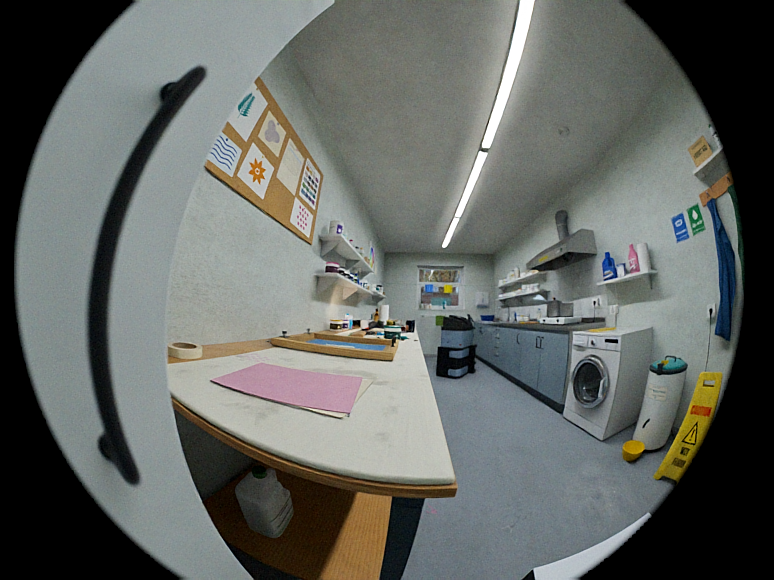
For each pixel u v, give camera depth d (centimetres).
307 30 68.8
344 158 202.4
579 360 122.6
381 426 27.1
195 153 9.3
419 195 269.2
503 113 123.2
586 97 74.3
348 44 82.6
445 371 308.8
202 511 5.0
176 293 48.2
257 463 65.4
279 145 95.4
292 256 122.3
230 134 61.3
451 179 226.7
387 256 540.2
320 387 40.4
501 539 30.4
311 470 16.5
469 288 493.0
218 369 39.4
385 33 74.8
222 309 68.9
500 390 227.0
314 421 26.7
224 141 59.2
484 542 31.9
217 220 65.0
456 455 108.5
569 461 64.9
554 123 113.8
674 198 44.6
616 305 120.7
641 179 77.5
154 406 6.0
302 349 78.0
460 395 226.3
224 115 10.6
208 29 5.0
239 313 78.4
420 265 527.4
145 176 6.1
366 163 210.3
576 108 89.0
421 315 498.7
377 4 54.4
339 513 45.6
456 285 520.0
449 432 142.3
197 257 57.0
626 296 109.8
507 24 51.0
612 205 123.4
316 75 105.2
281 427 23.1
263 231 94.1
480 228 355.0
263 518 28.1
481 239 407.7
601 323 136.1
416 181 238.2
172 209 8.5
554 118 108.9
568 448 78.2
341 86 116.8
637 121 57.4
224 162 62.0
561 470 60.7
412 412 32.2
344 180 211.3
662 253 66.0
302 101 110.4
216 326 65.1
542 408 152.7
